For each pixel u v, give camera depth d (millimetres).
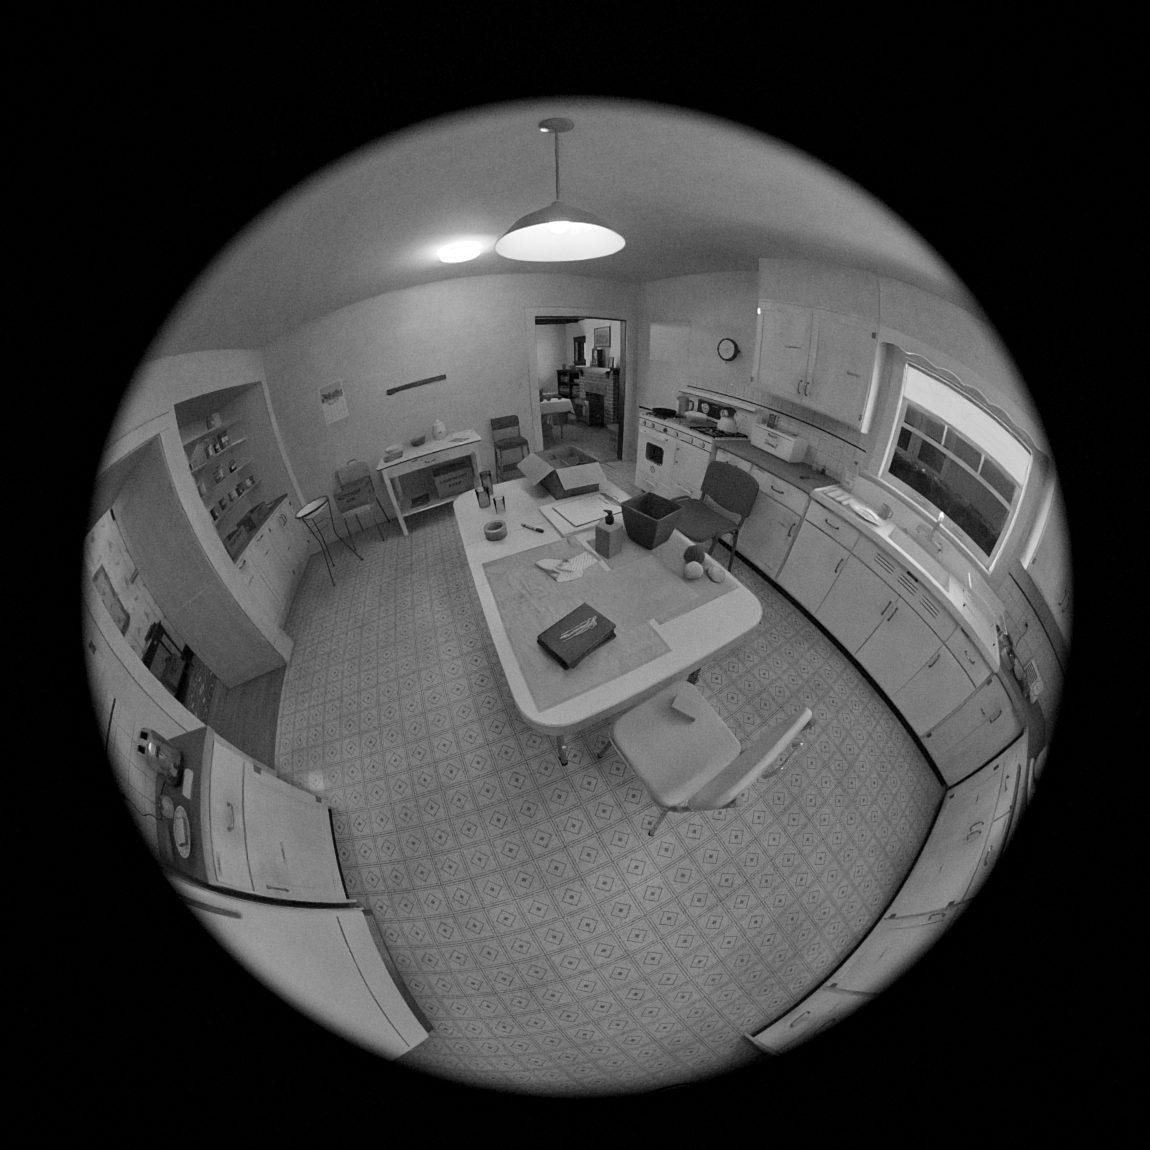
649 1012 339
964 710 589
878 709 1253
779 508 1770
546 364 6535
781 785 1097
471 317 2121
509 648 869
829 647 1668
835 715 1306
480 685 1611
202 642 1037
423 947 561
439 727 1415
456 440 2572
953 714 672
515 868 929
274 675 1541
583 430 5585
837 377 1111
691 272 1691
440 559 2487
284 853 459
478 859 946
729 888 783
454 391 2612
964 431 490
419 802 1112
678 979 472
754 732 1332
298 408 1802
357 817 989
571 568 1100
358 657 1725
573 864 950
